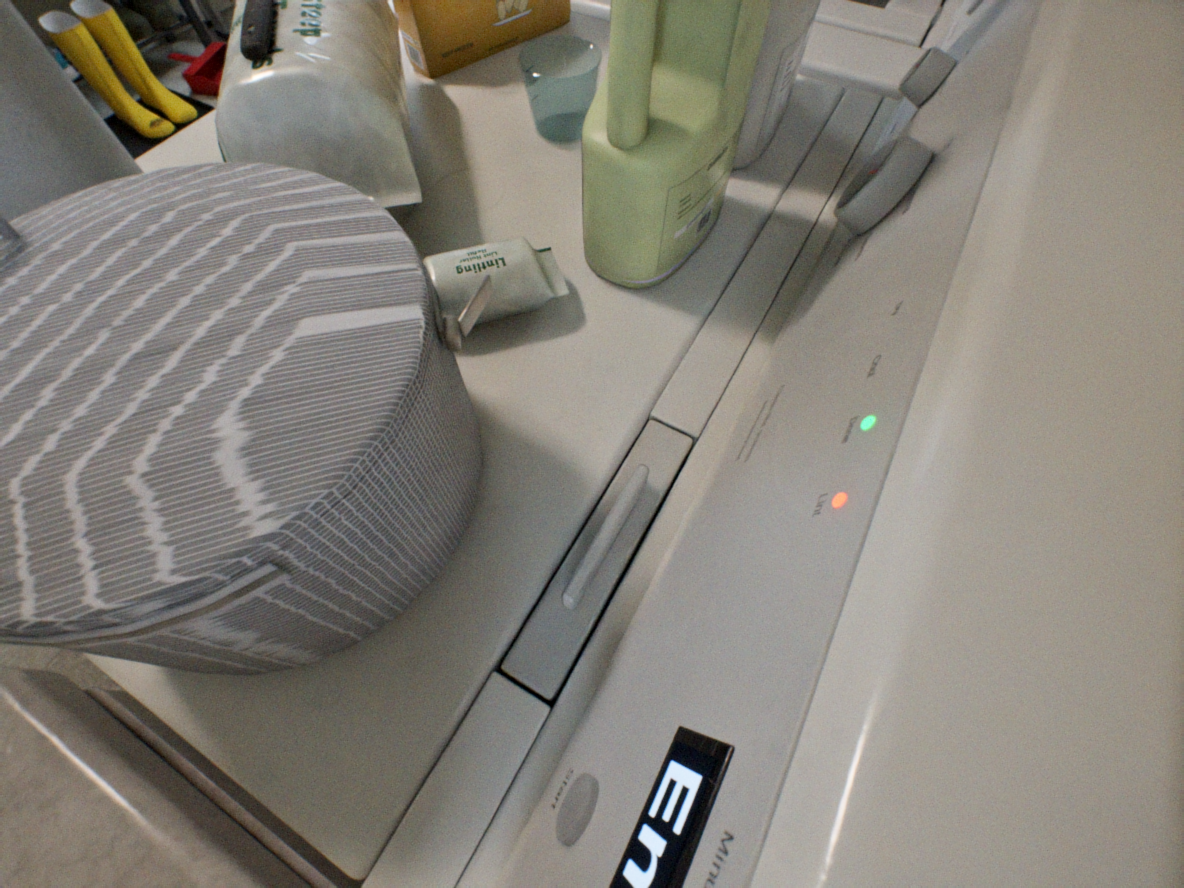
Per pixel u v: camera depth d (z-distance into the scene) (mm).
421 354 207
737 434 323
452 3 517
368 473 192
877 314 250
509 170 482
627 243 369
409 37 533
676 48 310
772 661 160
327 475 179
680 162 323
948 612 133
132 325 201
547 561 308
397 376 198
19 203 340
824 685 138
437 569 285
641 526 318
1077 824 112
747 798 135
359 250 227
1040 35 294
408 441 208
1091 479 151
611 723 230
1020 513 146
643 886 146
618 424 352
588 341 386
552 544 312
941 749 119
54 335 199
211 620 188
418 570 265
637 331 390
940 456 157
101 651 196
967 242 219
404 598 272
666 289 410
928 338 197
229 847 304
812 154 492
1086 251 195
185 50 2345
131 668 280
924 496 151
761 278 416
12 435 179
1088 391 165
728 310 400
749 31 299
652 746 189
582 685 276
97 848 291
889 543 149
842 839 112
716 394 363
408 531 238
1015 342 175
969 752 118
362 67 356
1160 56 261
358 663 281
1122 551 140
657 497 327
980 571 138
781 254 429
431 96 540
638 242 366
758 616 181
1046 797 114
